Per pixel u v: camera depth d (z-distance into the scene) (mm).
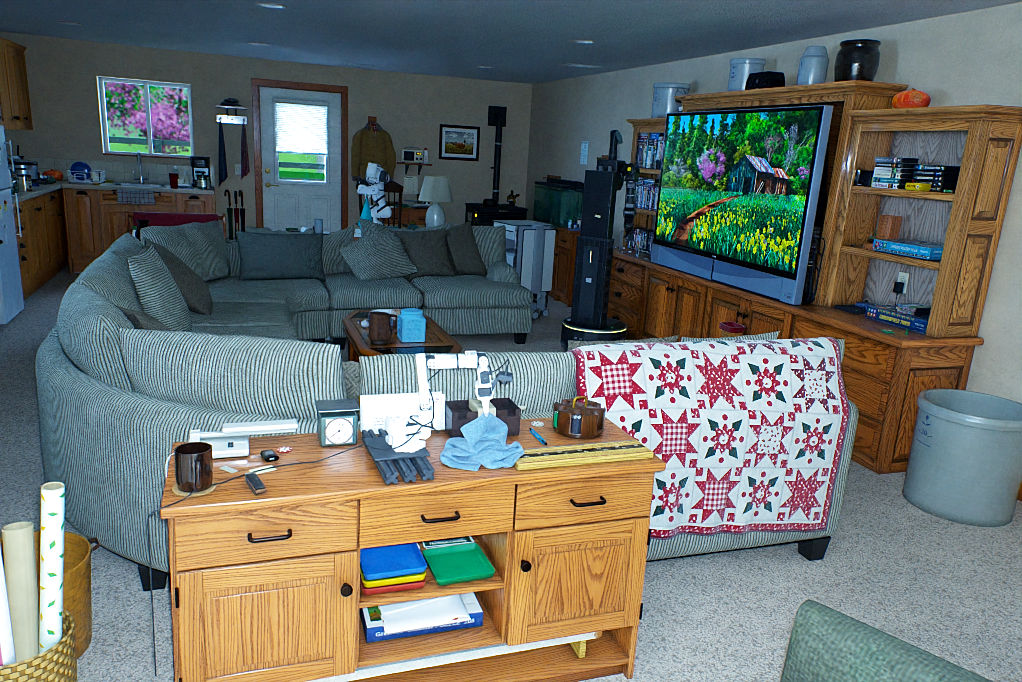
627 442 2246
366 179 6605
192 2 5163
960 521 3561
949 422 3520
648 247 6659
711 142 5363
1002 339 3926
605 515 2161
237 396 2425
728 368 2824
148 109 8619
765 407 2832
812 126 4440
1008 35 3868
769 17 4449
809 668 1522
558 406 2353
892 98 4455
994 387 3974
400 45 6674
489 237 6738
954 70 4145
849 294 4696
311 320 5642
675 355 2751
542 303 7374
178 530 1780
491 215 9266
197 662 1872
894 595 2933
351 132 9241
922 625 2755
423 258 6358
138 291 3668
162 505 1758
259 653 1920
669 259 5906
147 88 8566
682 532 2828
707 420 2743
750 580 2967
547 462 2074
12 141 8188
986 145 3733
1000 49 3907
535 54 6725
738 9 4257
